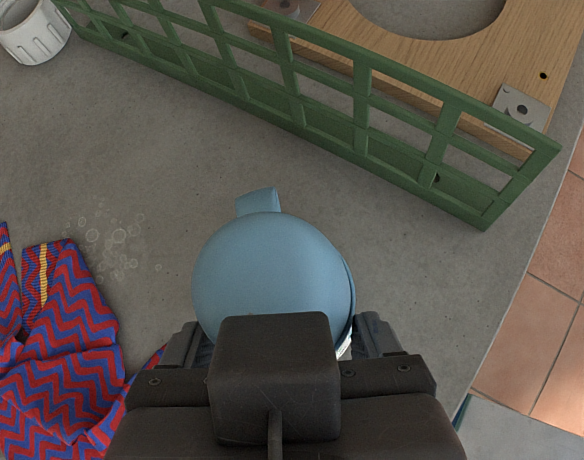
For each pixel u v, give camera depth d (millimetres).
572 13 350
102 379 324
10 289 357
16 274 362
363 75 235
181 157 370
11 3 391
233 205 355
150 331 338
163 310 341
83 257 359
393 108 250
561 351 1127
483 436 421
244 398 110
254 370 111
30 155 389
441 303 321
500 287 319
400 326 321
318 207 348
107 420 295
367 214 342
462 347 312
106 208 367
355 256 336
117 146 380
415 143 352
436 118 355
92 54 409
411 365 149
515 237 326
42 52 399
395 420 121
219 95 370
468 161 344
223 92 360
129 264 353
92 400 320
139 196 366
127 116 386
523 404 1107
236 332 130
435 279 326
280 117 346
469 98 206
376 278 331
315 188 351
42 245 362
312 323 133
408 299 325
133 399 136
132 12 416
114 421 299
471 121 335
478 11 376
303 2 375
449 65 348
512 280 319
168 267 349
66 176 379
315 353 117
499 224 330
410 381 140
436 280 326
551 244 1197
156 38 327
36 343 339
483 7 377
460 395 305
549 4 354
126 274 351
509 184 250
